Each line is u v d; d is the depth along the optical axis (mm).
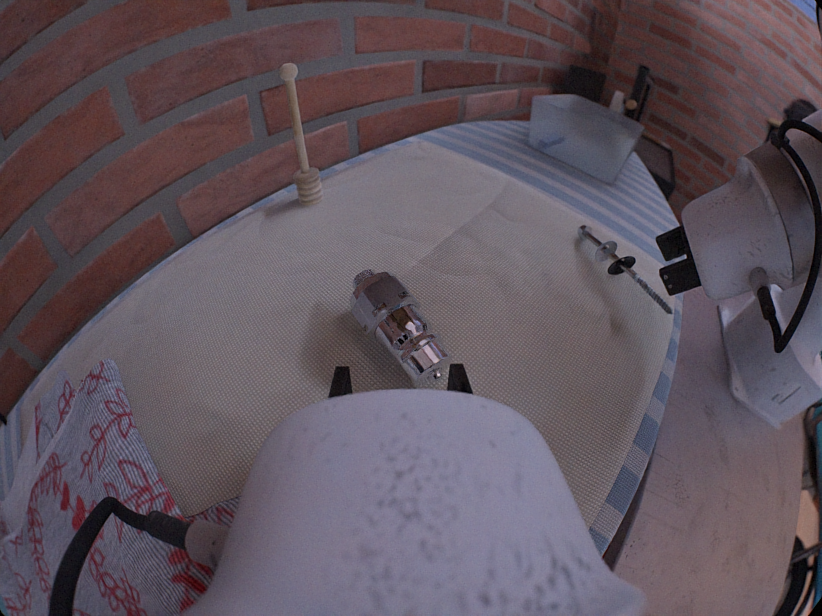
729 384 157
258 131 265
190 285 165
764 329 129
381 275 134
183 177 230
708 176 914
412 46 321
